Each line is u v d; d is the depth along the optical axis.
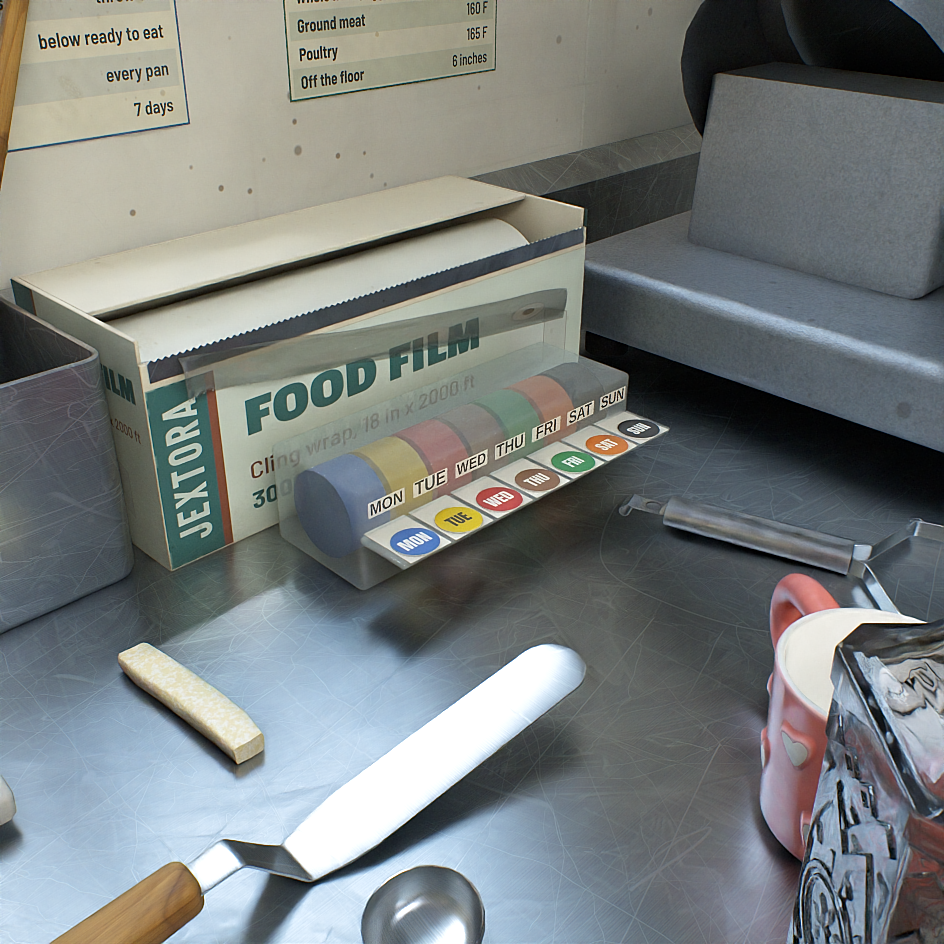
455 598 0.545
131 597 0.543
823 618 0.410
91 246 0.702
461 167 0.918
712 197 0.794
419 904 0.376
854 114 0.704
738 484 0.650
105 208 0.699
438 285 0.631
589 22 0.966
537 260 0.689
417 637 0.517
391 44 0.817
